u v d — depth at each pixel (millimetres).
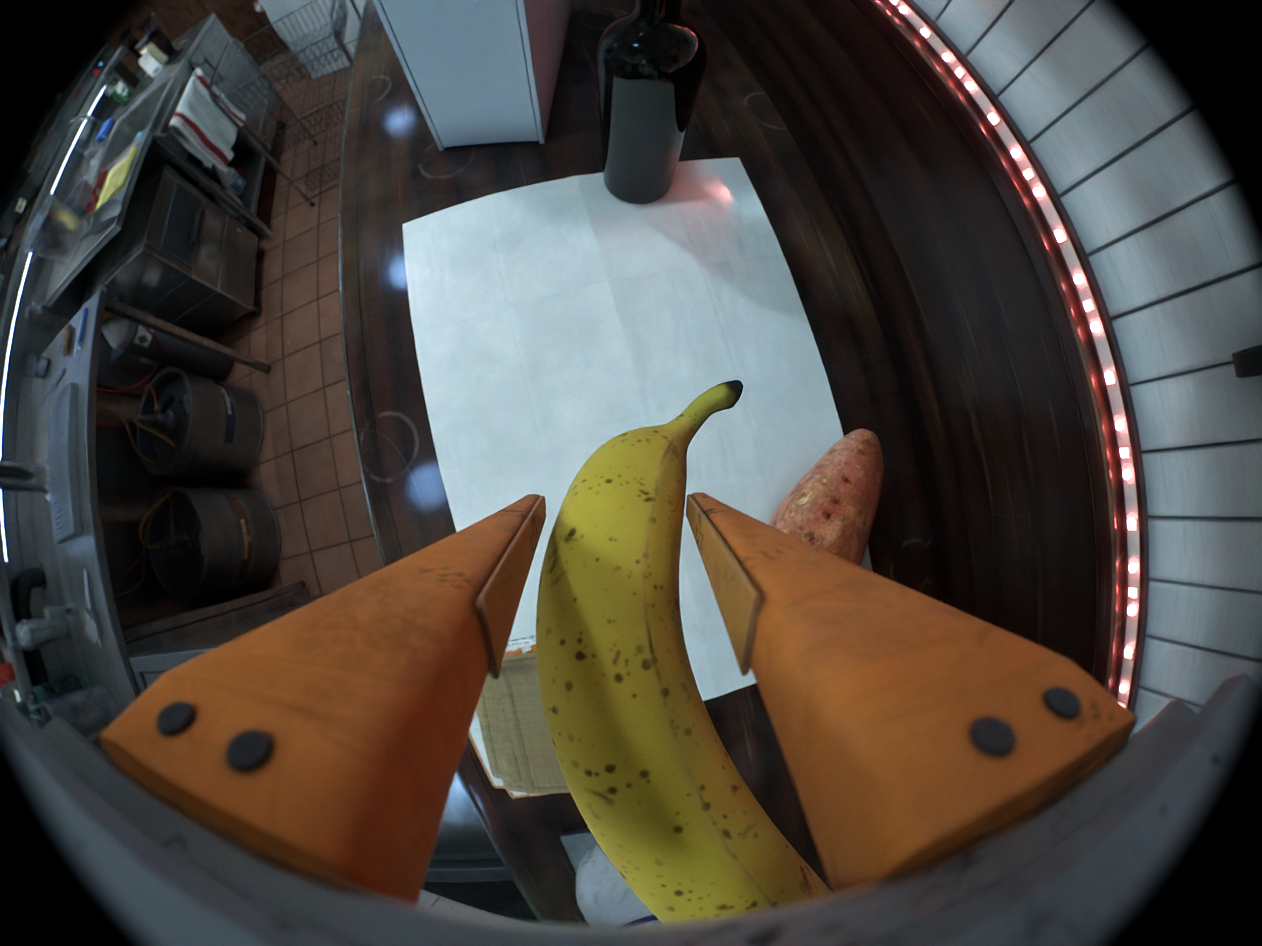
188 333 919
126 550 870
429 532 365
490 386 372
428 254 375
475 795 353
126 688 490
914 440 390
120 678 490
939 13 154
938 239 273
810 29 275
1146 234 105
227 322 1283
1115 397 160
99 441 803
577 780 69
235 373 1371
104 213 512
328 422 1388
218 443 1122
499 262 377
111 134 545
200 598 1190
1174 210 79
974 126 178
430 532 365
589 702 73
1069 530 213
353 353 368
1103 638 171
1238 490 76
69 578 488
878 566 382
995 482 288
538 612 90
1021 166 168
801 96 350
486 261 377
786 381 384
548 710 78
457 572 60
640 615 82
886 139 275
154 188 697
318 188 1424
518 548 75
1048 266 175
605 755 68
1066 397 199
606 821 64
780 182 398
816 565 61
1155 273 109
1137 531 153
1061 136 131
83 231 485
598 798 66
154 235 729
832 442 385
